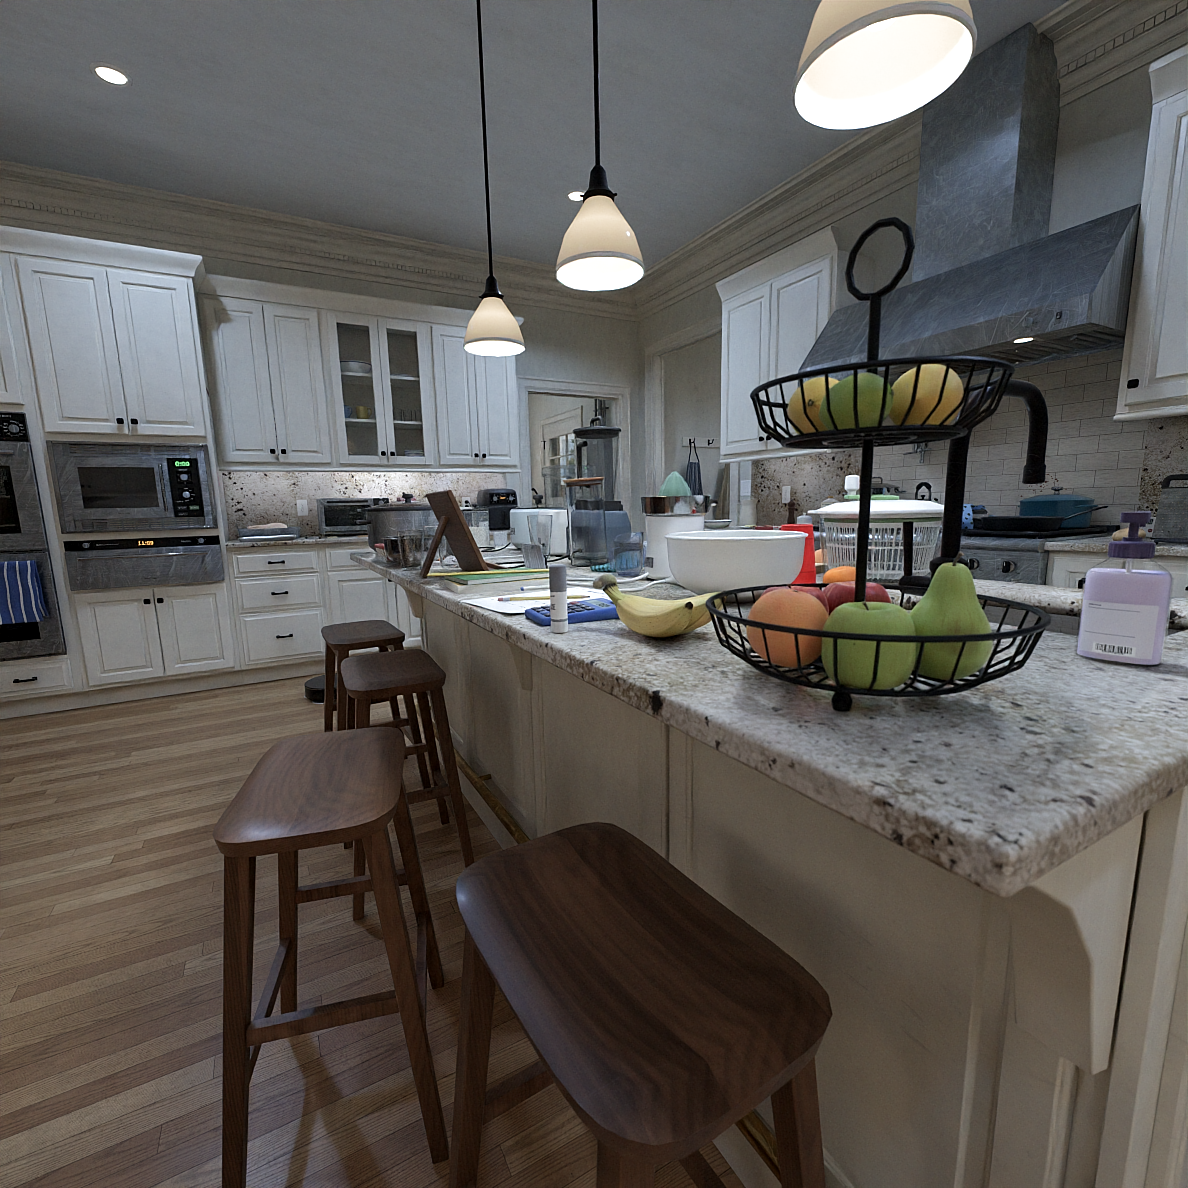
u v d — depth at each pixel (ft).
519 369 16.350
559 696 4.714
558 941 2.074
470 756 7.188
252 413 12.482
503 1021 4.177
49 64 8.206
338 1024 3.084
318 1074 3.816
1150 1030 1.584
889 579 4.314
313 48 8.032
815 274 11.037
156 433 11.012
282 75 8.515
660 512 4.328
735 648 1.987
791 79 8.838
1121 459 8.222
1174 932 1.571
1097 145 8.142
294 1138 3.429
